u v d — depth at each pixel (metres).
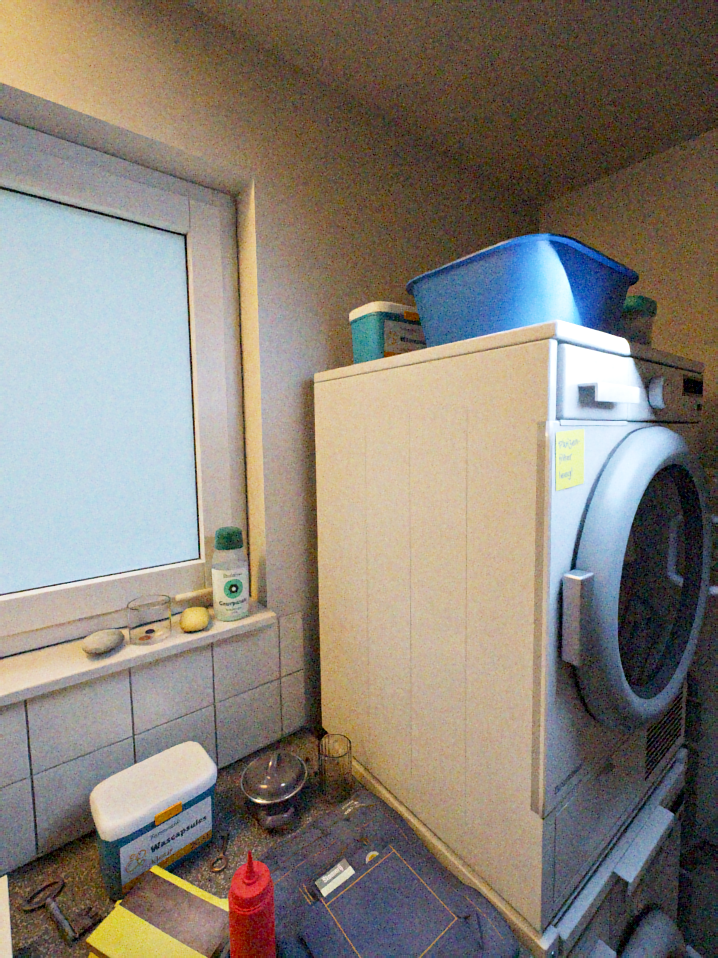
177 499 0.936
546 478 0.550
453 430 0.661
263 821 0.759
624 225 1.345
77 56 0.708
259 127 0.903
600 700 0.600
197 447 0.942
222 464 0.964
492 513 0.616
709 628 1.237
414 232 1.188
